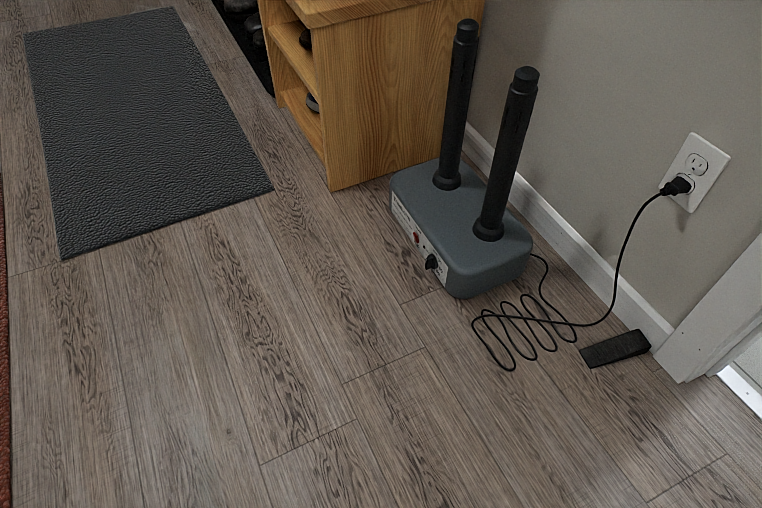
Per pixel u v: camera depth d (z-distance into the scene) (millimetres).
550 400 937
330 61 1022
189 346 1005
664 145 824
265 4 1285
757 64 664
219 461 867
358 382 957
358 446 882
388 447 881
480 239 1047
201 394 942
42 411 923
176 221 1212
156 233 1194
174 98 1526
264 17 1306
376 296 1082
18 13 1853
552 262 1143
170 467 861
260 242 1178
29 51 1678
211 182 1294
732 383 959
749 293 765
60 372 971
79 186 1281
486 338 1018
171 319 1045
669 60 768
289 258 1148
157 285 1099
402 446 883
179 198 1257
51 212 1235
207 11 1888
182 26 1799
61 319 1045
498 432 899
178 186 1284
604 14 843
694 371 933
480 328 1033
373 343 1010
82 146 1380
